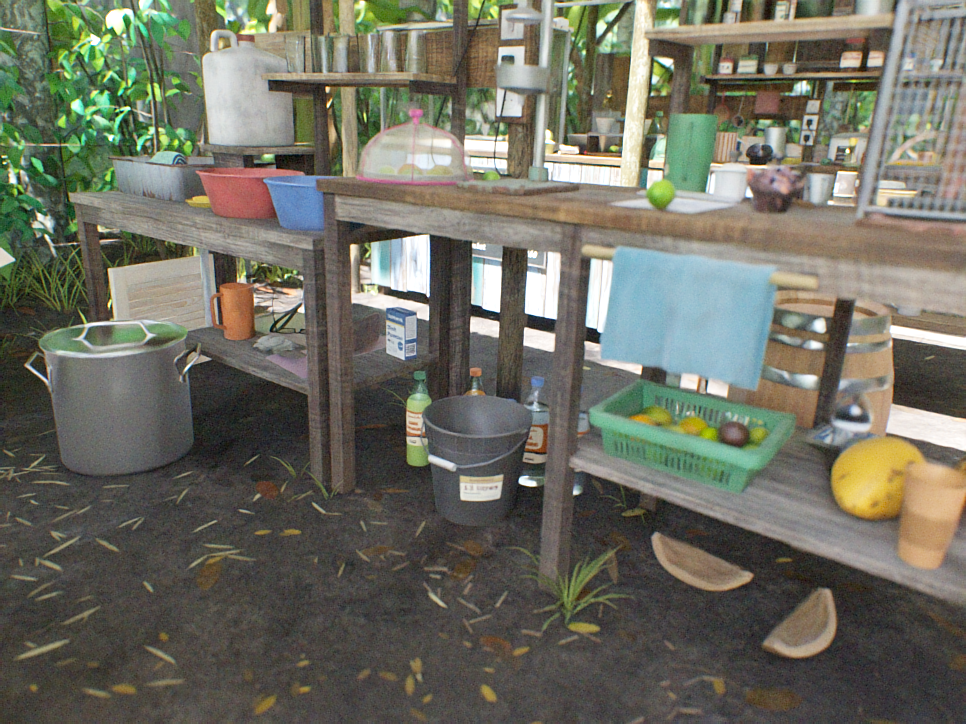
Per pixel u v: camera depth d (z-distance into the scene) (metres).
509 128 2.152
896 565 1.224
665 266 1.253
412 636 1.512
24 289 3.770
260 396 2.760
